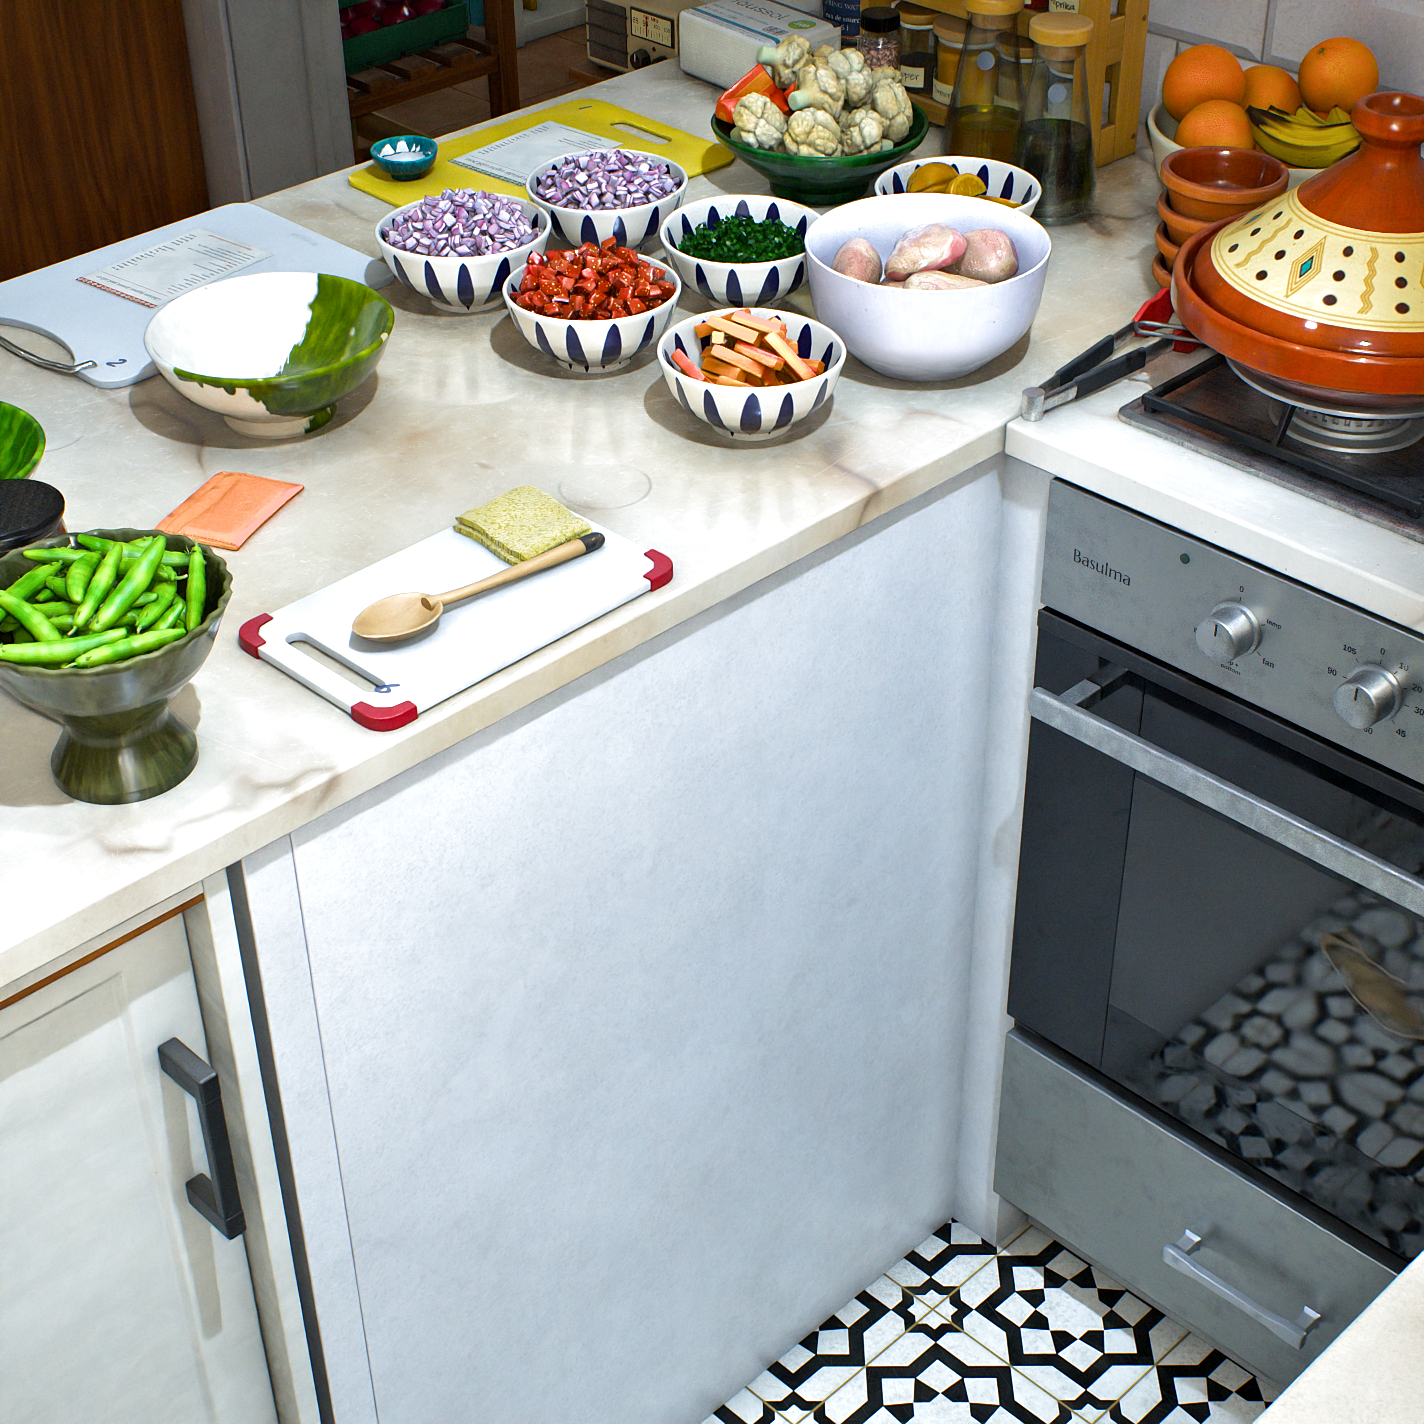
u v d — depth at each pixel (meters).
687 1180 2.004
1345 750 1.744
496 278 1.985
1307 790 1.781
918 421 1.856
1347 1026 1.855
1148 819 1.922
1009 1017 2.205
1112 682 1.886
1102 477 1.801
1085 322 2.004
